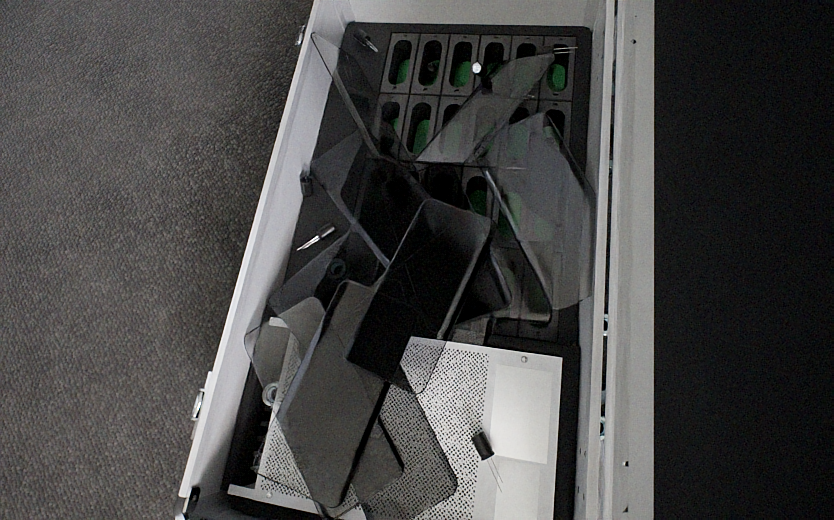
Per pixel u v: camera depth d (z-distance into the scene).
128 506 0.392
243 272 0.346
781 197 0.181
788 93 0.185
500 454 0.318
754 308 0.189
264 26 0.540
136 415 0.414
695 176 0.255
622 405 0.275
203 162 0.489
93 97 0.520
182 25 0.546
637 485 0.263
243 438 0.351
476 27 0.462
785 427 0.164
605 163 0.334
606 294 0.428
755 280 0.191
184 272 0.453
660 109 0.319
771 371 0.175
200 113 0.508
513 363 0.335
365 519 0.317
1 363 0.434
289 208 0.407
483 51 0.451
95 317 0.443
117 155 0.496
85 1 0.564
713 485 0.203
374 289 0.363
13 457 0.408
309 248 0.411
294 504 0.326
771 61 0.199
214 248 0.459
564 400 0.325
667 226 0.283
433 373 0.341
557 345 0.337
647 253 0.303
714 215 0.230
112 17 0.554
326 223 0.416
